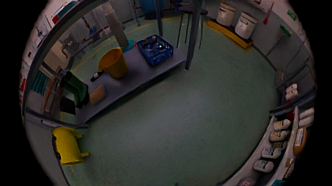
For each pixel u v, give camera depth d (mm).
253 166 338
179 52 876
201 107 785
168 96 856
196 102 810
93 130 712
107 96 696
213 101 801
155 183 480
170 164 573
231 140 608
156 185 468
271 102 689
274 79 848
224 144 603
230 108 750
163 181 491
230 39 1311
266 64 1013
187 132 695
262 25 726
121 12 1627
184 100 828
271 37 684
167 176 516
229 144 594
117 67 643
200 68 988
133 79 756
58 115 777
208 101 805
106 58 690
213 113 748
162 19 1793
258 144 507
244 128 634
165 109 800
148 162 586
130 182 471
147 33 1455
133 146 655
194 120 737
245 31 995
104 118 779
